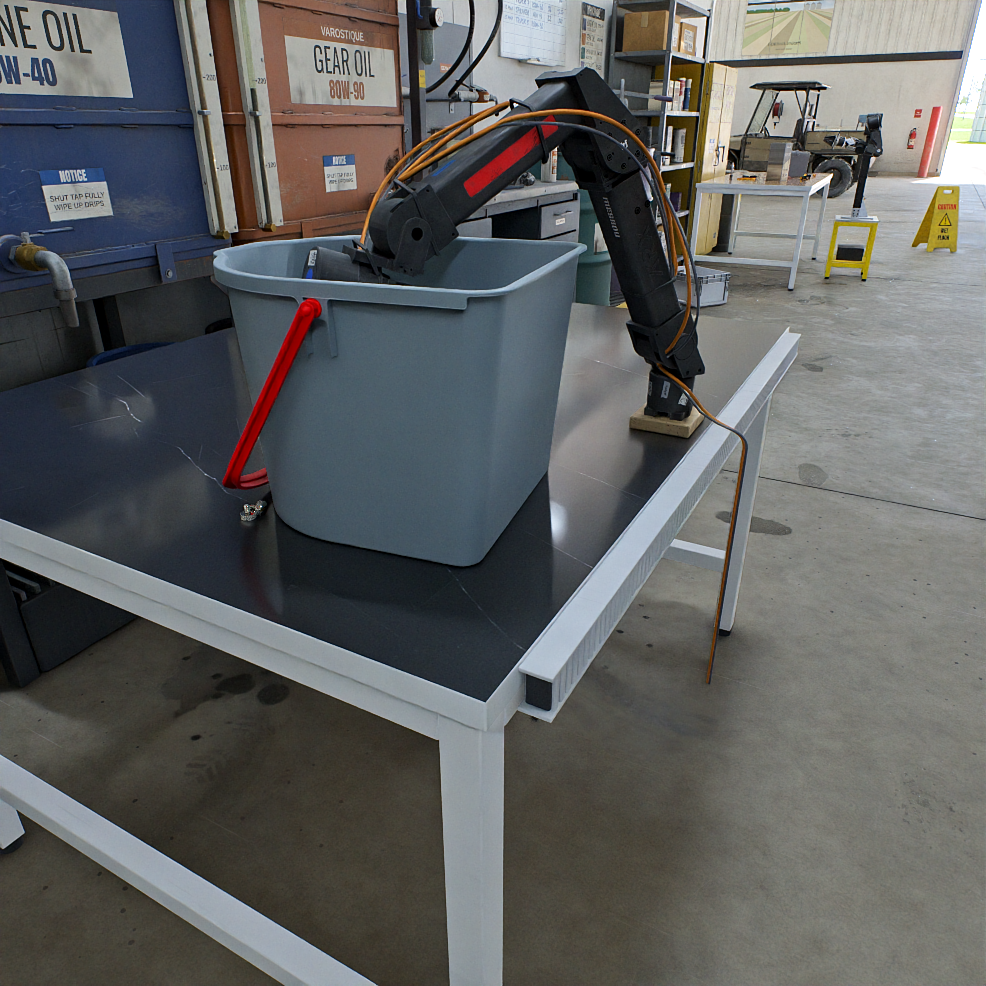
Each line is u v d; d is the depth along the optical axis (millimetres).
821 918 1215
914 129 18559
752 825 1377
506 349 634
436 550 713
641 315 952
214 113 1828
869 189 15100
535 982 1126
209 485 880
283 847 1339
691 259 828
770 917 1217
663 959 1156
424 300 590
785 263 5767
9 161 1463
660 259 909
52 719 1632
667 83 5351
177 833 1367
